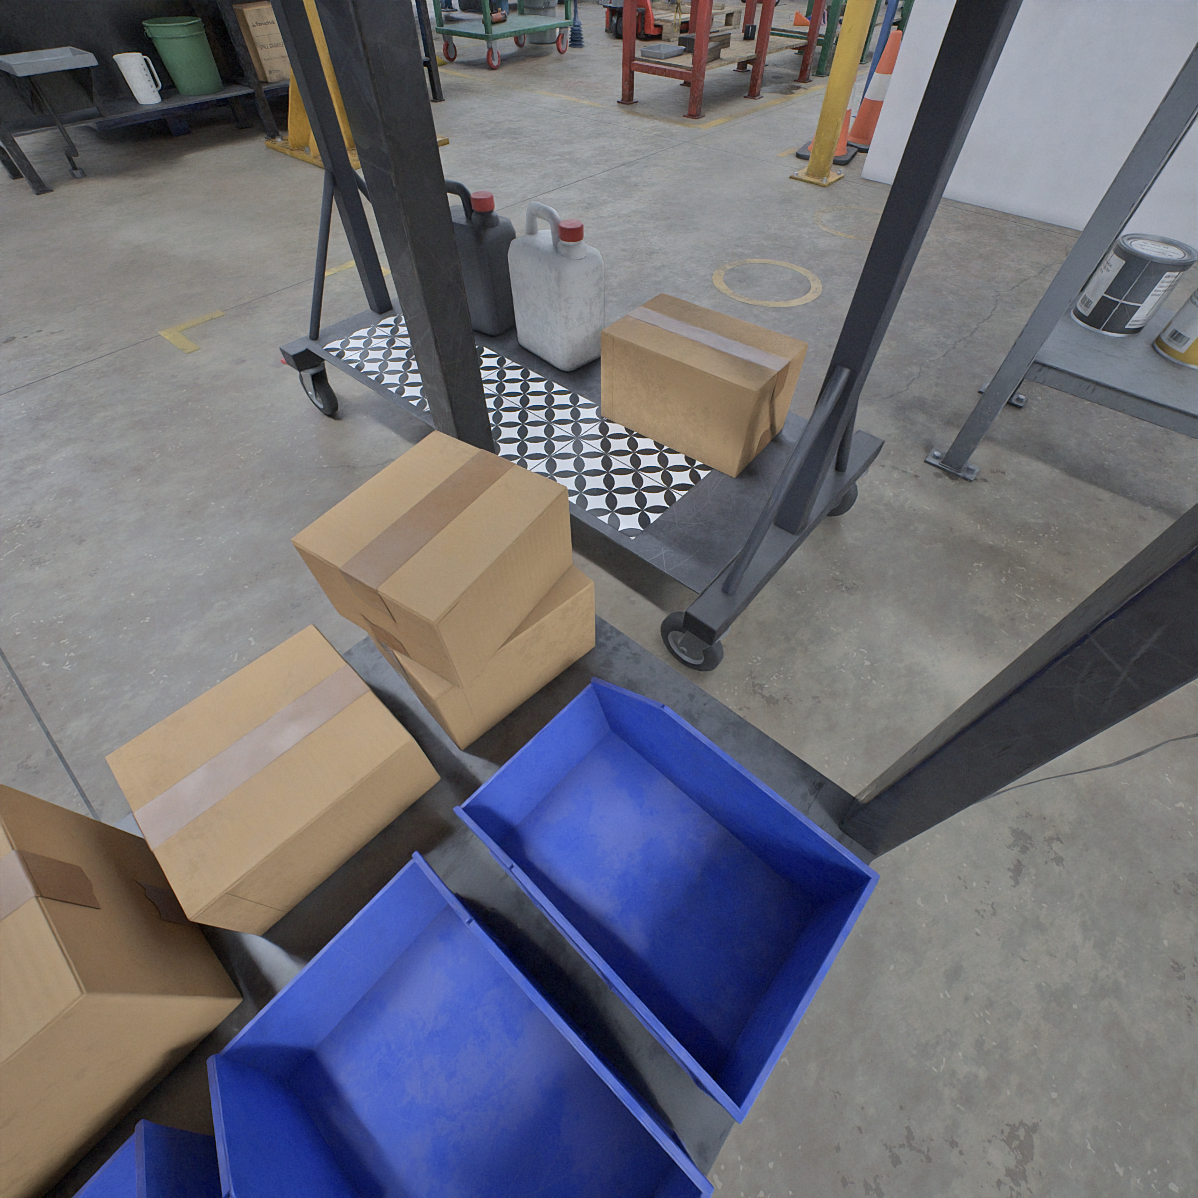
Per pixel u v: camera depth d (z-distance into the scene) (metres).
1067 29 2.029
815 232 2.281
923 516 1.261
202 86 2.763
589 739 0.645
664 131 3.189
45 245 2.150
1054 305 1.037
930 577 1.150
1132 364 1.105
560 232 1.055
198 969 0.481
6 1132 0.359
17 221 2.301
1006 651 1.041
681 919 0.547
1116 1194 0.606
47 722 0.937
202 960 0.498
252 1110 0.402
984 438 1.441
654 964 0.524
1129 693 0.298
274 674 0.579
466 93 3.726
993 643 1.051
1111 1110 0.649
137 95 2.641
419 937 0.536
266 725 0.544
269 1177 0.364
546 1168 0.439
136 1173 0.361
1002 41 0.473
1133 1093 0.658
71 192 2.516
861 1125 0.640
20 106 2.328
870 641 1.052
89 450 1.381
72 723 0.936
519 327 1.257
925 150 0.530
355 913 0.551
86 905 0.417
